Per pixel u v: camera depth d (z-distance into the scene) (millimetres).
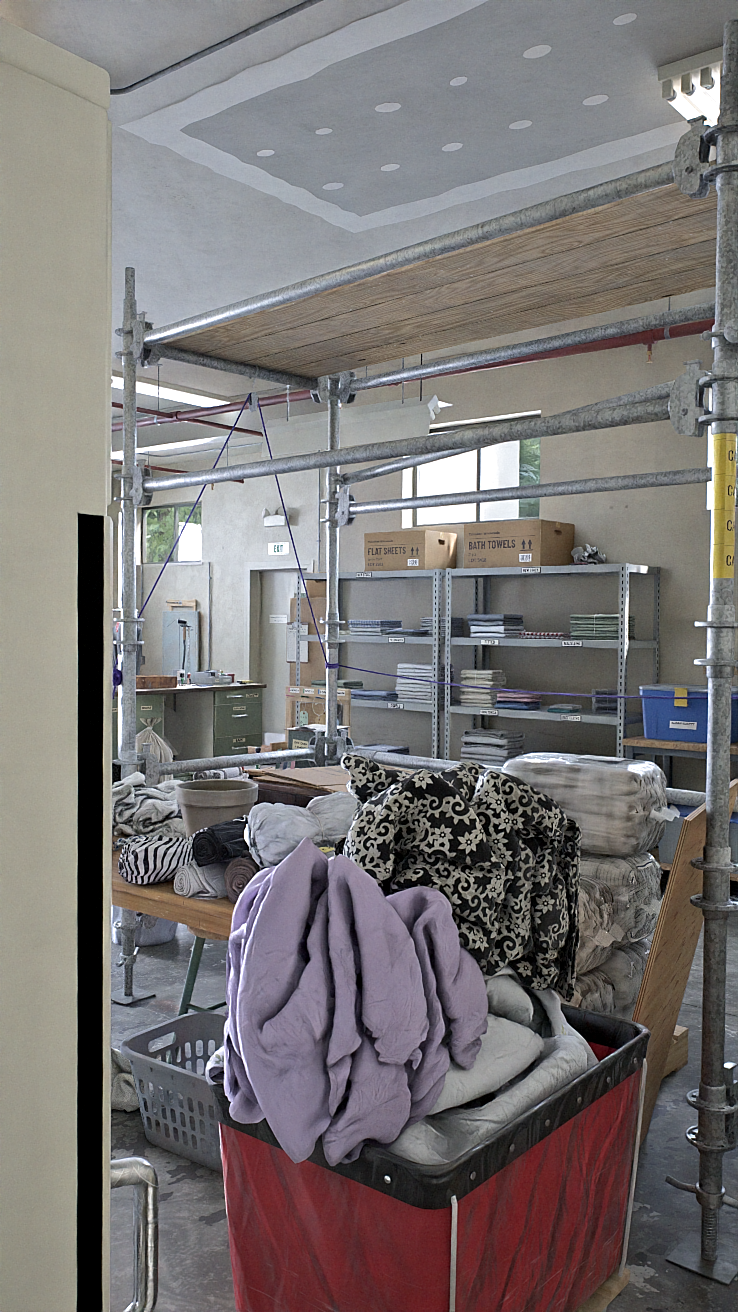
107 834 560
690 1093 2539
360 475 4884
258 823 2613
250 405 4611
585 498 6690
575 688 6757
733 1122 2533
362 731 7851
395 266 3163
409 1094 1716
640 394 3875
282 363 4564
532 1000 2170
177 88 3681
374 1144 1728
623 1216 2172
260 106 3800
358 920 1680
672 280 3422
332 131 3988
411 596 7550
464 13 3210
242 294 5987
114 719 8495
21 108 510
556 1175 1910
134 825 3501
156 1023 3963
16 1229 524
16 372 512
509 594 7047
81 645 545
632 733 6520
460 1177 1652
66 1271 548
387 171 4336
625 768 3497
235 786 3377
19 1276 526
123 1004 4147
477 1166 1689
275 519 11296
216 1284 2405
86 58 3490
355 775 1953
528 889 1892
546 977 2032
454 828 1819
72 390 537
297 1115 1687
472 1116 1798
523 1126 1790
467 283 3471
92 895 554
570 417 2726
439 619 6845
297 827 2615
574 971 2094
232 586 11821
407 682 7070
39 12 3229
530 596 6948
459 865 1841
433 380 7399
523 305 3704
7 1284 521
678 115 3838
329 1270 1761
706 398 6196
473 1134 1779
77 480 540
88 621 548
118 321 6549
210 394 8554
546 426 2776
